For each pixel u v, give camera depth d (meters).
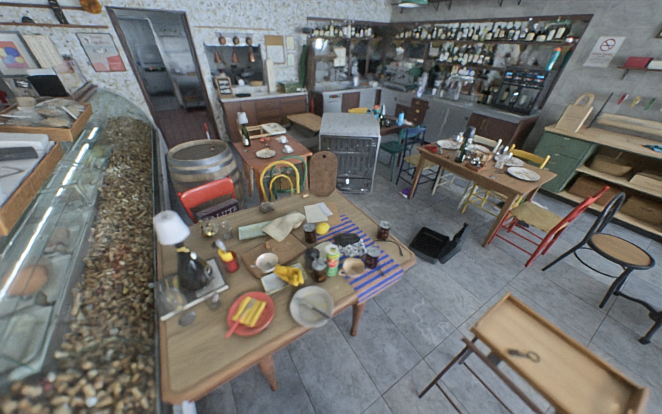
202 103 6.619
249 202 3.089
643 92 2.772
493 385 1.504
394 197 3.267
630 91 2.848
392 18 5.281
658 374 1.576
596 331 1.804
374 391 1.463
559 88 3.359
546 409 1.411
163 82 8.049
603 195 2.980
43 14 2.874
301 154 2.553
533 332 0.990
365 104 5.495
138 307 1.263
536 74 3.278
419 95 4.704
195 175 2.086
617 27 2.787
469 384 1.505
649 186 2.636
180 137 4.959
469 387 1.492
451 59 4.358
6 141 1.266
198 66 4.018
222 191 1.989
